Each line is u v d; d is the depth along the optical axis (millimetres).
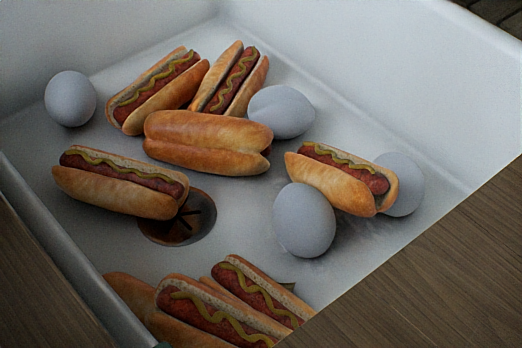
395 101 832
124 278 645
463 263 433
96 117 885
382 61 817
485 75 703
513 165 492
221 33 1010
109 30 916
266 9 948
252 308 588
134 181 753
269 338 569
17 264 431
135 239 752
